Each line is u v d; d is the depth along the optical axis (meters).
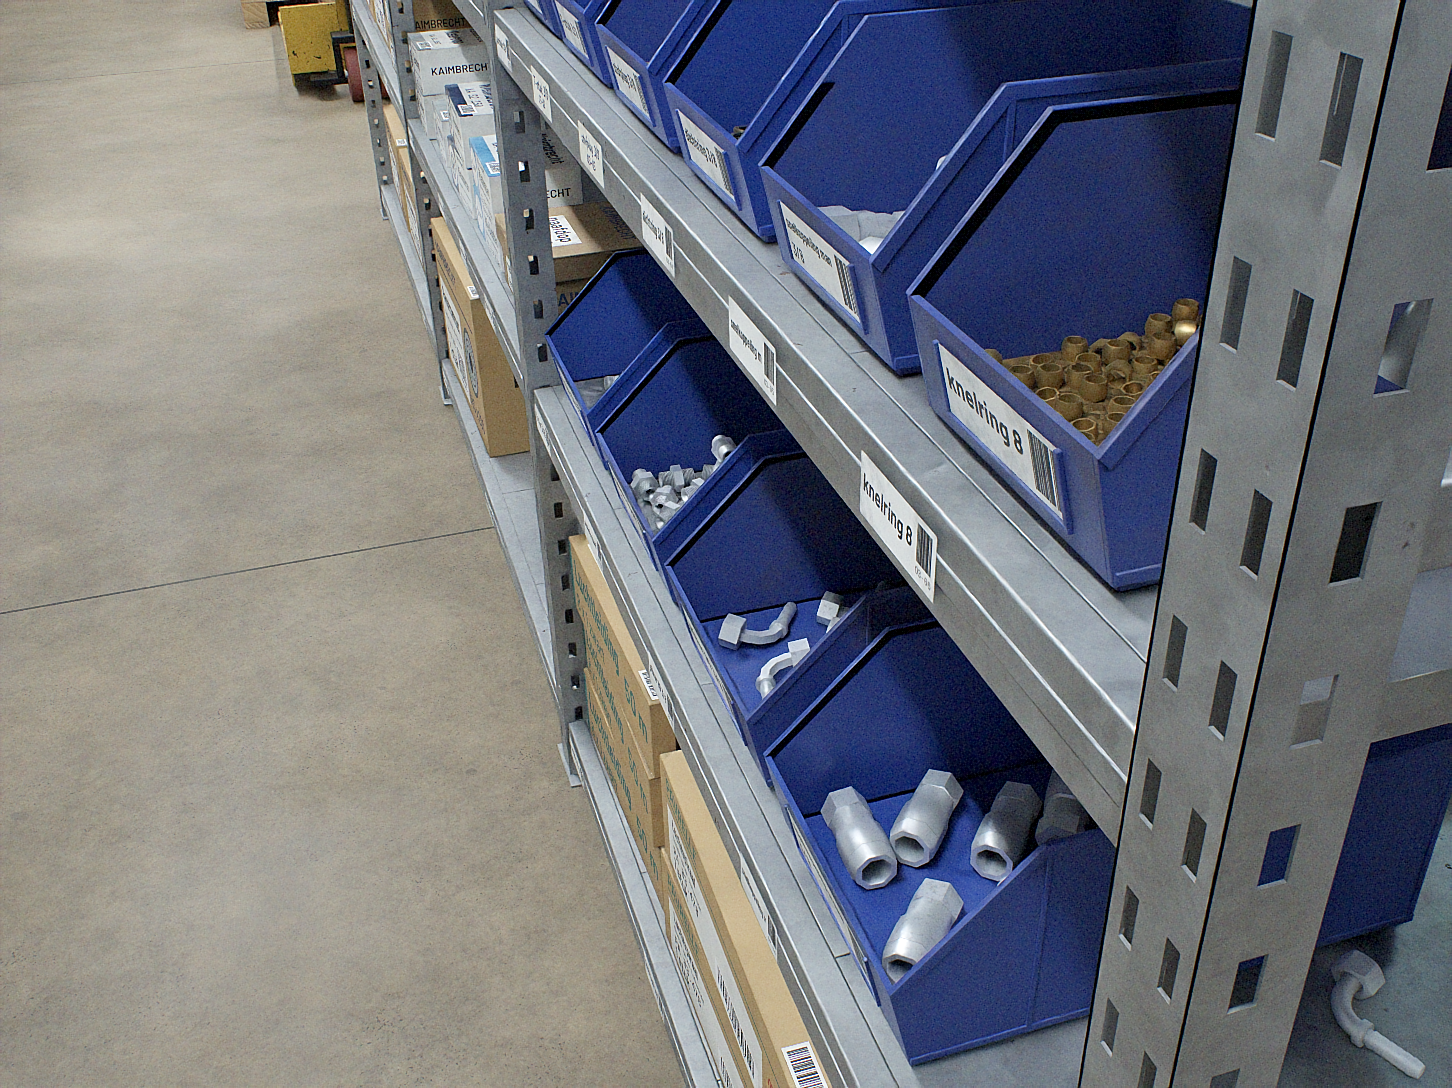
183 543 2.387
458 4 1.590
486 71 2.397
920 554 0.550
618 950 1.602
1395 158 0.281
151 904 1.679
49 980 1.584
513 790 1.837
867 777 0.957
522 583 2.092
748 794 0.991
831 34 0.731
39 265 3.561
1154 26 0.740
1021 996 0.788
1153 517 0.462
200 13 6.275
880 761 0.953
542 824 1.781
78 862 1.742
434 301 2.728
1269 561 0.334
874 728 0.936
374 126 3.691
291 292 3.363
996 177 0.549
